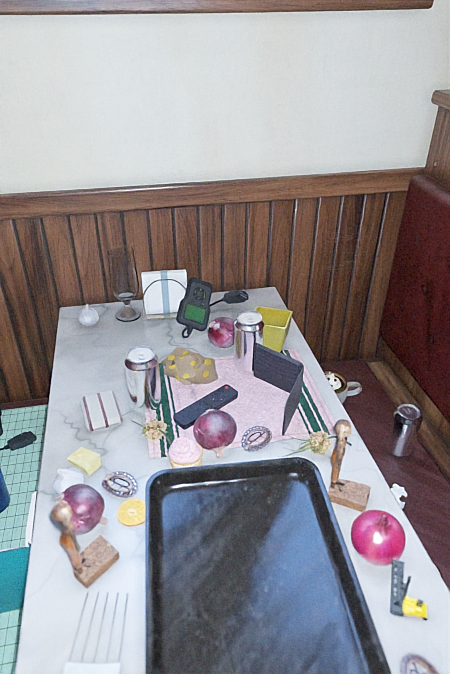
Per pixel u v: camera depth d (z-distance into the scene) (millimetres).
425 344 1357
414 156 1383
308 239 1456
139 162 1257
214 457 964
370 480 920
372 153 1357
